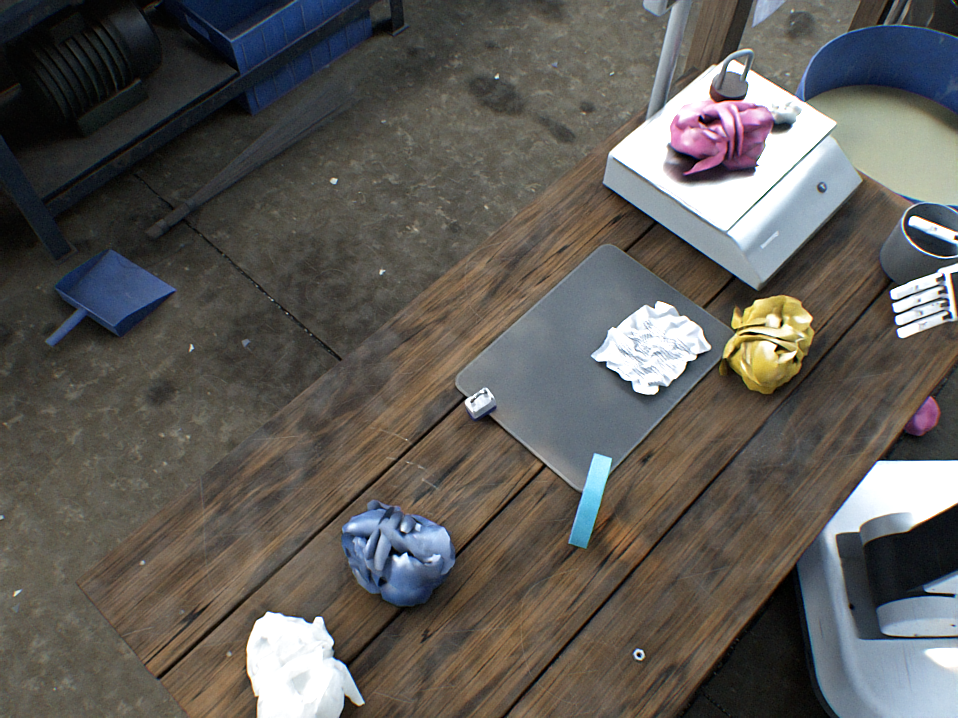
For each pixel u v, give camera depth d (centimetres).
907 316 131.4
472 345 140.2
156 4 267.4
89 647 194.9
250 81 256.5
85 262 240.5
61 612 198.5
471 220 253.5
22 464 215.5
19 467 215.1
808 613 175.9
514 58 285.0
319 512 126.5
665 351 138.5
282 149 263.7
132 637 117.8
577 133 270.0
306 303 239.0
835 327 142.7
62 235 239.6
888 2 243.1
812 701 191.5
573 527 116.0
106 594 120.5
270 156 261.3
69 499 211.4
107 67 230.0
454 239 250.2
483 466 130.3
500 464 130.5
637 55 286.4
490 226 252.6
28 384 226.0
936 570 145.8
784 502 128.2
